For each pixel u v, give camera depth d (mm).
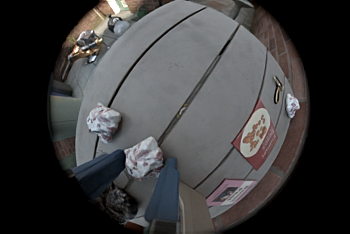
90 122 59
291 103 70
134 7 695
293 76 96
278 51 174
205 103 91
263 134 85
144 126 91
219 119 91
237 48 91
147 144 67
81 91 862
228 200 84
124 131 91
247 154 85
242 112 90
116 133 92
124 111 92
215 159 90
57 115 111
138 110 92
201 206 58
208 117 91
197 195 77
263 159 85
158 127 91
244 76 91
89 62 813
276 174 64
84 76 864
